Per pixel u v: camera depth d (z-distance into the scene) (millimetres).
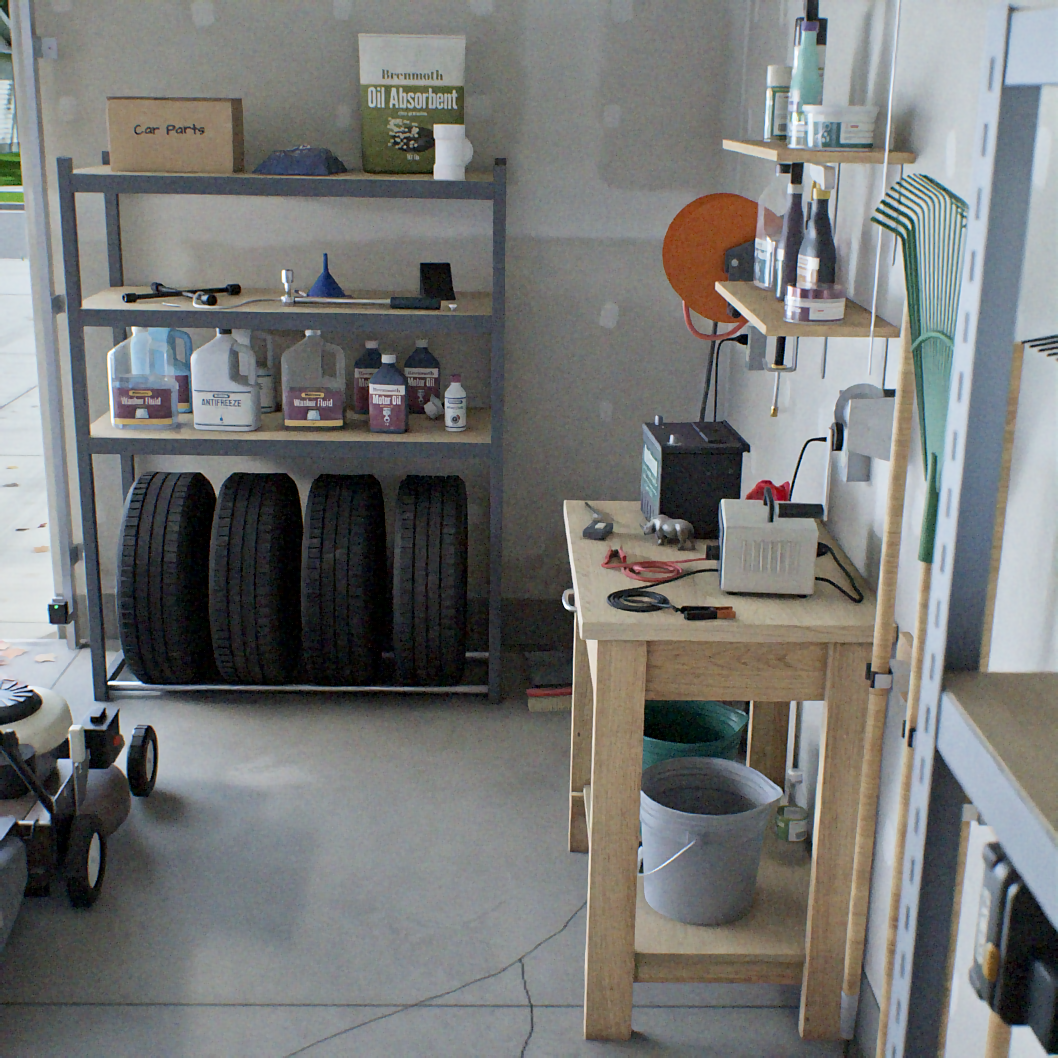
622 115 4475
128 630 4222
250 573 4196
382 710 4386
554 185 4528
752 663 2702
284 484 4388
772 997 3020
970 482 984
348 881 3433
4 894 3014
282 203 4526
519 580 4881
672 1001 3001
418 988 3028
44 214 4434
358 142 4481
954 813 1052
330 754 4088
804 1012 2866
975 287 919
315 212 4536
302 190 4011
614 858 2765
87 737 3549
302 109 4451
